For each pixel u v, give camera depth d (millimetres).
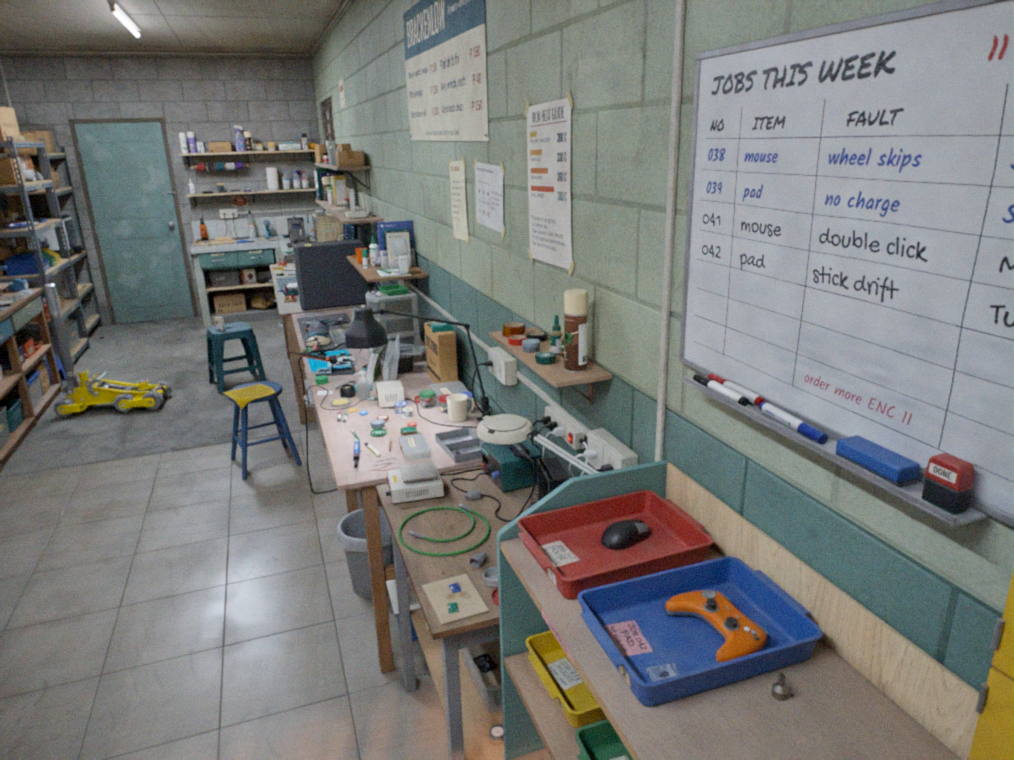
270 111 7257
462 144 2581
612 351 1652
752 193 1101
